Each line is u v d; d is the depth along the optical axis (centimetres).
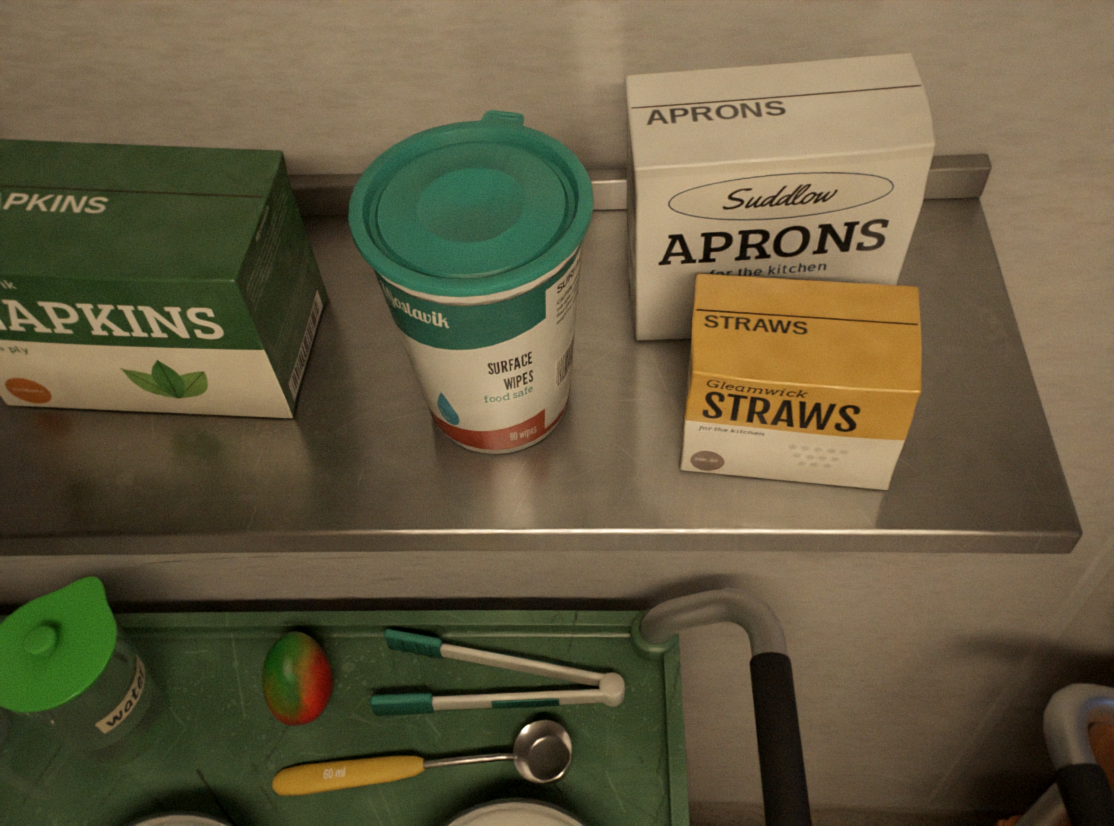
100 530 59.1
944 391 61.2
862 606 118.8
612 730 105.2
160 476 61.0
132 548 59.9
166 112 68.7
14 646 95.5
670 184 54.8
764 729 93.4
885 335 52.9
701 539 57.3
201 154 59.4
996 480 57.6
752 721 146.3
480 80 65.8
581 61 64.5
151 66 66.1
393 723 106.9
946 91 65.7
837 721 145.0
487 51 64.2
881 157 53.9
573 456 60.1
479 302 48.6
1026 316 81.1
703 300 55.0
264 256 57.5
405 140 53.4
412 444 61.3
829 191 55.5
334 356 65.5
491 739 105.4
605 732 105.1
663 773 102.5
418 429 61.9
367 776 102.1
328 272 69.8
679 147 54.5
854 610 119.6
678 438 60.4
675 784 100.3
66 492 60.8
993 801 166.5
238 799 103.7
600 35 63.1
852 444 54.7
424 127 68.7
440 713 107.2
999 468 58.1
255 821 102.4
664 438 60.5
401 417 62.5
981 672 130.8
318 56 65.0
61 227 56.5
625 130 68.4
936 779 160.4
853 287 54.9
